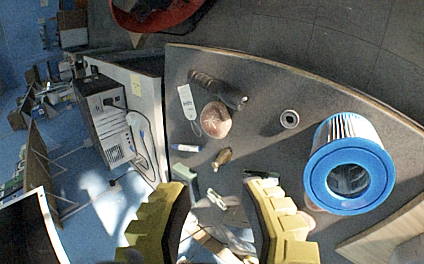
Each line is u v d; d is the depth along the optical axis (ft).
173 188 0.289
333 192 0.524
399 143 0.451
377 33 1.529
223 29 3.327
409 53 1.278
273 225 0.182
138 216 0.209
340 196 0.475
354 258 0.721
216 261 1.949
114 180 2.618
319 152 0.465
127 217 2.283
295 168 0.885
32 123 2.362
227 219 1.300
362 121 0.500
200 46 0.993
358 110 0.550
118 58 3.180
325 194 0.500
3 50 5.049
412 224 0.410
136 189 2.800
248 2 2.673
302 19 2.256
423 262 0.283
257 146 1.001
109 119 1.794
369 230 0.633
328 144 0.435
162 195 0.260
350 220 0.739
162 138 1.776
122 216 2.272
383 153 0.321
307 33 2.333
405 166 0.448
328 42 2.173
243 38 3.156
